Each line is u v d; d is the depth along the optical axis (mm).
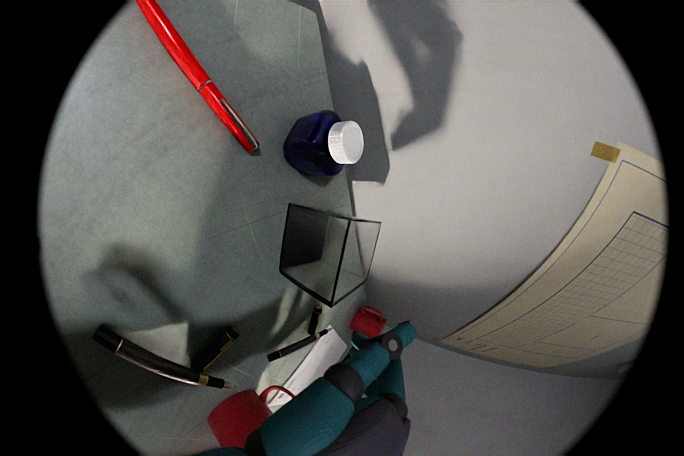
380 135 177
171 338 56
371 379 54
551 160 80
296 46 91
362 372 54
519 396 242
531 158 94
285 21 70
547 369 229
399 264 322
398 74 120
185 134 56
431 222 216
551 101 54
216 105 61
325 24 104
